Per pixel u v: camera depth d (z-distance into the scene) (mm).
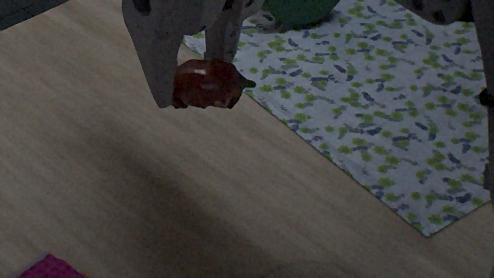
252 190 687
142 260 637
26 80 782
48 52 810
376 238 652
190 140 728
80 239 651
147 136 731
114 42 821
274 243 649
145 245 647
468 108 753
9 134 732
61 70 792
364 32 831
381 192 684
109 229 658
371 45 817
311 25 838
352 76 785
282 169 704
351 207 674
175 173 701
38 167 705
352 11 854
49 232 656
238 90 596
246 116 749
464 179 693
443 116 746
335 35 828
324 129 735
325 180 695
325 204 677
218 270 631
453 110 752
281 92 769
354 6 859
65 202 678
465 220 664
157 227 660
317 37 825
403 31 832
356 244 648
